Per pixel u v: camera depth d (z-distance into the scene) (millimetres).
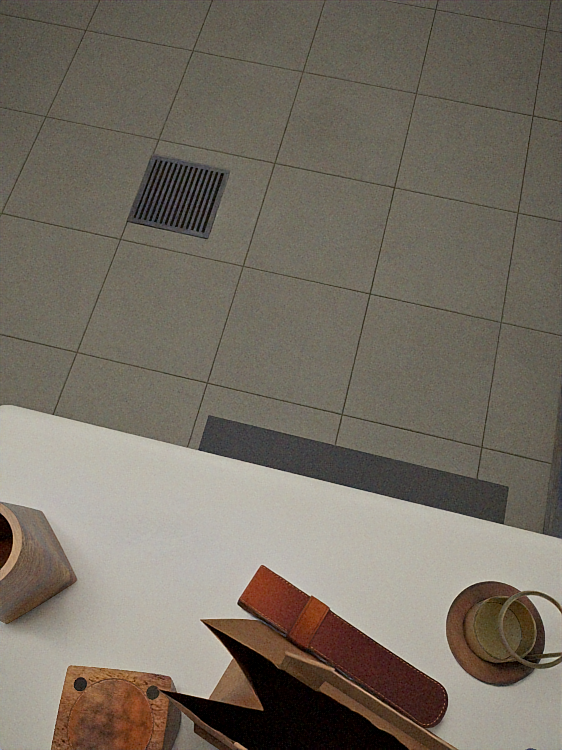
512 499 1531
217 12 2037
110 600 574
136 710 453
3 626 567
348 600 573
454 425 1591
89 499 603
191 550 588
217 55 1982
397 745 535
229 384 1628
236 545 589
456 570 581
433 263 1740
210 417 646
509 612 558
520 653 531
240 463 617
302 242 1762
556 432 1549
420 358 1650
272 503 602
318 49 1987
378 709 243
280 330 1676
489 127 1888
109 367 1643
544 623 567
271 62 1970
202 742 537
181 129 1888
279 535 592
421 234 1770
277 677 552
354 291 1713
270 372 1638
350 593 575
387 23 2021
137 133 1884
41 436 623
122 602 573
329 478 625
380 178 1831
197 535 592
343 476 626
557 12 2034
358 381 1630
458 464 1559
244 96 1927
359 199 1808
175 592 576
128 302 1704
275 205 1802
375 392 1620
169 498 603
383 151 1861
